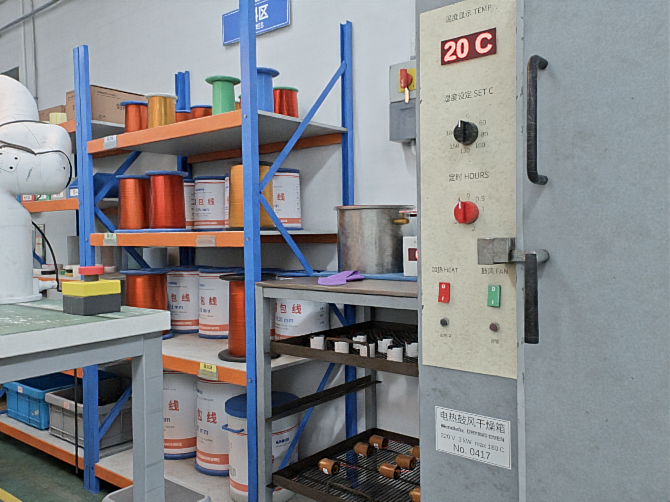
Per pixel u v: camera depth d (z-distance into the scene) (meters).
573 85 0.893
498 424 1.057
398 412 2.052
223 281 2.353
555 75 0.909
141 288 2.327
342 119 2.144
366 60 2.093
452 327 1.107
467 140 1.052
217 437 2.245
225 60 2.577
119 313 1.001
